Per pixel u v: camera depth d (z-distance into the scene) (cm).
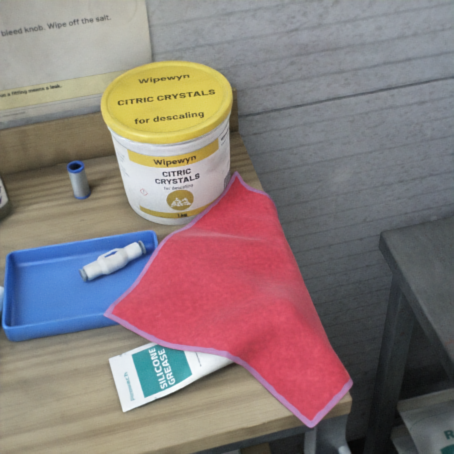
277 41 82.8
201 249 71.9
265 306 64.4
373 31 85.1
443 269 100.9
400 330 116.0
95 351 66.7
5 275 70.8
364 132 95.5
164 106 71.9
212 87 73.8
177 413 61.8
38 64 77.3
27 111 80.8
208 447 61.5
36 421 61.8
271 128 91.2
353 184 101.6
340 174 99.7
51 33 75.3
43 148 83.5
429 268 101.1
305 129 92.7
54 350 66.9
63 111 82.2
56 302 70.6
